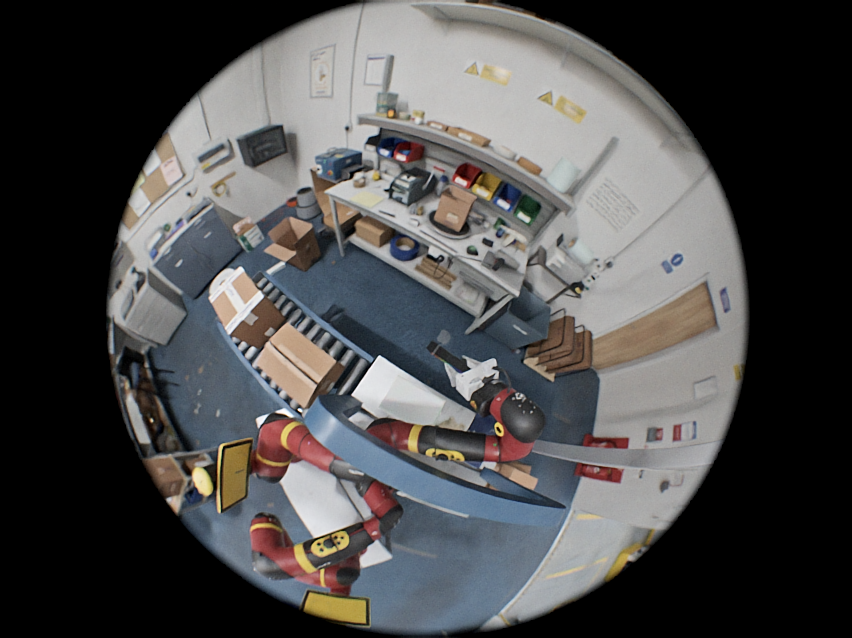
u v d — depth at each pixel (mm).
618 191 697
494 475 623
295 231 1727
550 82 412
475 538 983
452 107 840
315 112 1113
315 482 612
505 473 1017
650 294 970
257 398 1166
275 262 1776
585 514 1115
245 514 577
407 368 1653
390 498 379
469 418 833
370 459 270
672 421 712
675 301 823
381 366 855
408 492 254
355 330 1691
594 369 2200
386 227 1804
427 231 1202
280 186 1974
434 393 855
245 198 1559
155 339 683
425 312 1947
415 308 1941
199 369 1018
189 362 985
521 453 327
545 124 671
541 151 838
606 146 529
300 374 582
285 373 573
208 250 1183
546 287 1717
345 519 550
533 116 667
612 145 487
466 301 1860
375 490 395
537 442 678
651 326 1174
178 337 1004
